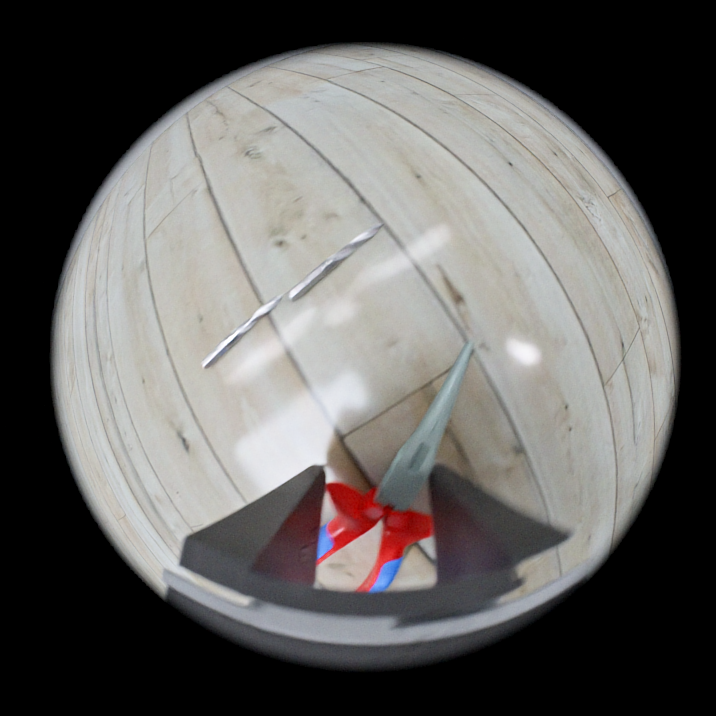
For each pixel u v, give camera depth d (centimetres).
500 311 13.7
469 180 14.0
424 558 13.7
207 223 15.7
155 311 15.9
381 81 14.9
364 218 14.5
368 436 14.2
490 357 13.7
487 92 13.8
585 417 12.9
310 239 14.8
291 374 14.7
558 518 12.7
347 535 12.0
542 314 13.4
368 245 14.5
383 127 14.6
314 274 14.0
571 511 12.6
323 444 14.4
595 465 12.6
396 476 12.1
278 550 5.3
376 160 14.6
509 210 13.7
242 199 15.4
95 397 17.2
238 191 15.5
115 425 16.5
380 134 14.6
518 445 13.4
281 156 15.3
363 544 14.1
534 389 13.4
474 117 14.0
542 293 13.5
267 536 5.1
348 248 14.0
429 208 14.2
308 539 8.5
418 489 12.0
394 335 14.2
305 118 15.3
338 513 12.0
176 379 15.5
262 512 6.5
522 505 13.2
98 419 17.1
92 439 17.5
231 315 15.2
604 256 12.8
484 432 13.6
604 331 12.8
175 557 15.7
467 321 13.9
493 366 13.7
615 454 12.3
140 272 16.4
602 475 12.4
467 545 6.3
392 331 14.2
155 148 18.3
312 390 14.6
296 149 15.2
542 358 13.4
